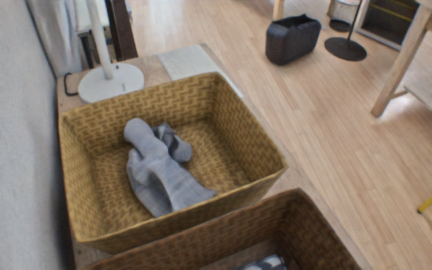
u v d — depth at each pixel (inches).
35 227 16.49
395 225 50.70
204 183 24.17
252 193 19.90
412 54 56.63
